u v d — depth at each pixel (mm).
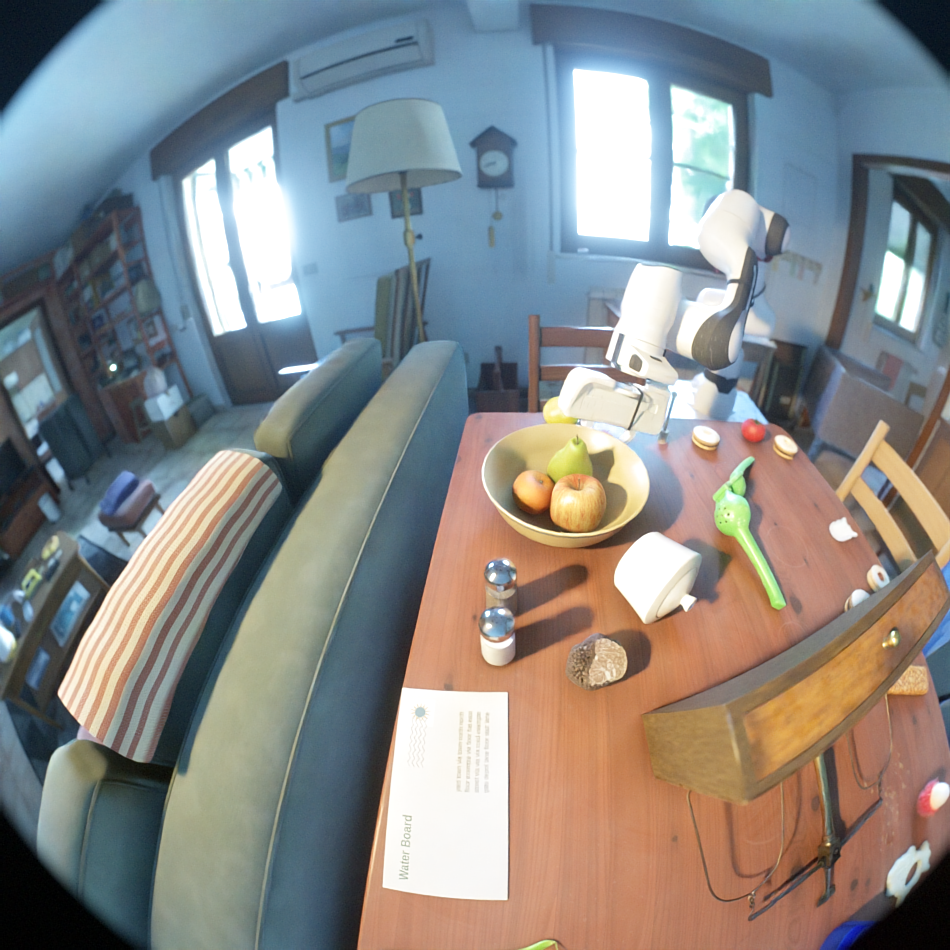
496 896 122
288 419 531
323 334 2133
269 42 590
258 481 404
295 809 166
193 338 2132
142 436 2376
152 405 1883
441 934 85
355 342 800
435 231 1685
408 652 508
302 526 418
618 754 227
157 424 1982
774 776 87
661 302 415
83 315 1653
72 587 811
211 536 315
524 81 1054
